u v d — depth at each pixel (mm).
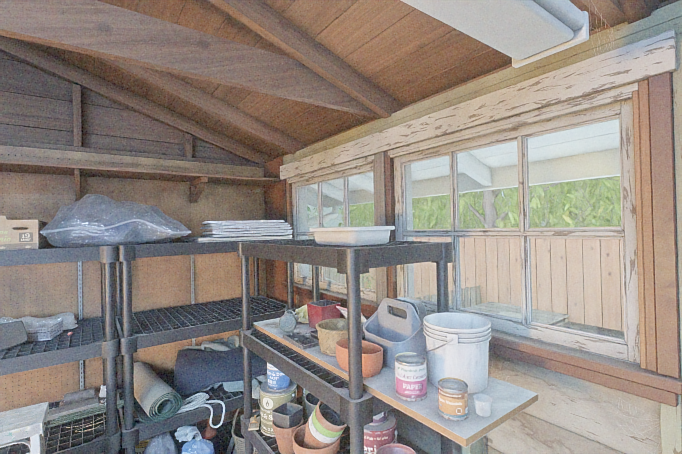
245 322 1684
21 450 1482
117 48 984
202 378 1974
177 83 1854
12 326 1594
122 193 2126
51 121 2009
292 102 1821
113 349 1574
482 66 1250
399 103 1582
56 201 1942
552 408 1108
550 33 576
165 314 2069
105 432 1598
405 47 1250
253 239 1984
